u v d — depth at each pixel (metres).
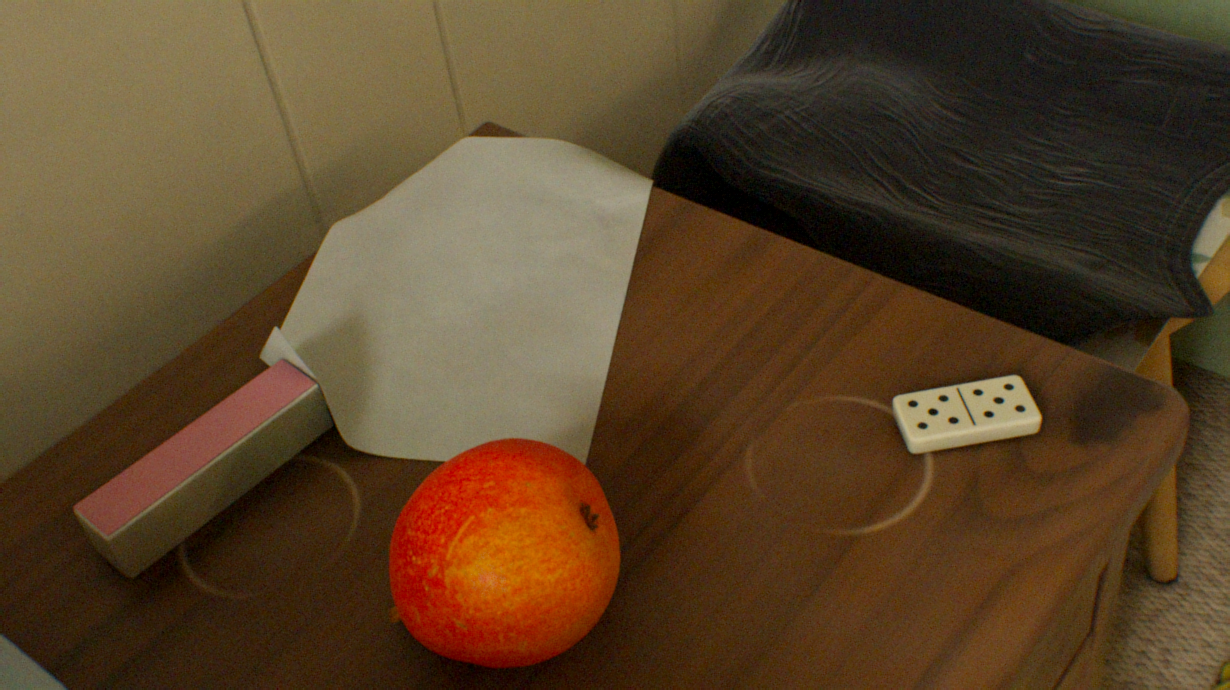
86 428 0.571
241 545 0.515
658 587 0.478
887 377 0.537
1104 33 0.910
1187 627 1.157
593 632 0.468
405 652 0.472
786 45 0.931
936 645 0.450
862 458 0.509
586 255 0.612
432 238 0.634
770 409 0.532
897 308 0.565
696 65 0.994
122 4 0.619
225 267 0.717
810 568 0.477
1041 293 0.747
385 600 0.489
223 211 0.703
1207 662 1.133
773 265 0.593
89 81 0.620
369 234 0.641
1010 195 0.847
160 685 0.475
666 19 0.944
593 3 0.876
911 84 0.901
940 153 0.873
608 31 0.898
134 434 0.565
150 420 0.570
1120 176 0.855
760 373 0.547
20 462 0.666
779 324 0.566
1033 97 0.898
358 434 0.546
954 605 0.460
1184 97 0.877
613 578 0.435
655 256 0.607
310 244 0.758
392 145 0.780
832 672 0.447
